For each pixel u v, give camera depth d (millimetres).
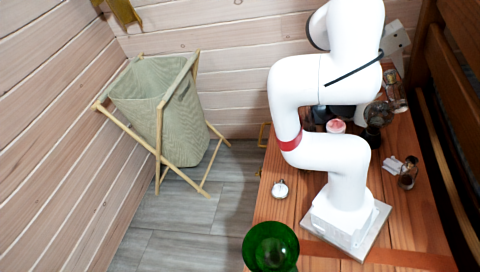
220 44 1366
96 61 1342
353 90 426
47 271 1115
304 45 1283
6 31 991
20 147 1018
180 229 1465
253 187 1538
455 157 1012
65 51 1187
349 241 683
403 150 893
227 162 1704
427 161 1053
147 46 1463
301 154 598
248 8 1219
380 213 755
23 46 1034
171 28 1362
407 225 737
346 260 713
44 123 1099
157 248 1421
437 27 1002
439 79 933
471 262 771
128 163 1545
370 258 703
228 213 1464
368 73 414
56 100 1147
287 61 463
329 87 435
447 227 888
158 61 1416
